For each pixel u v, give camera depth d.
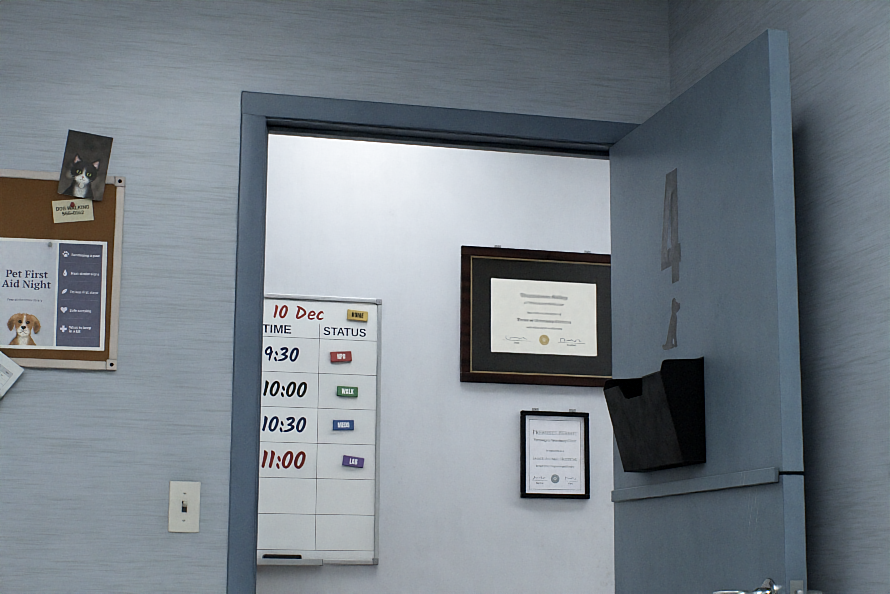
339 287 5.312
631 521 3.597
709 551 3.160
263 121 3.660
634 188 3.688
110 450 3.454
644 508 3.522
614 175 3.828
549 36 3.897
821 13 3.178
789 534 2.842
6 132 3.517
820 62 3.173
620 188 3.782
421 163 5.463
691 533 3.254
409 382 5.316
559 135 3.843
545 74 3.876
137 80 3.614
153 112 3.610
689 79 3.836
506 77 3.849
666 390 3.204
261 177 3.636
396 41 3.792
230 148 3.642
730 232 3.140
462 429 5.334
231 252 3.600
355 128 3.743
